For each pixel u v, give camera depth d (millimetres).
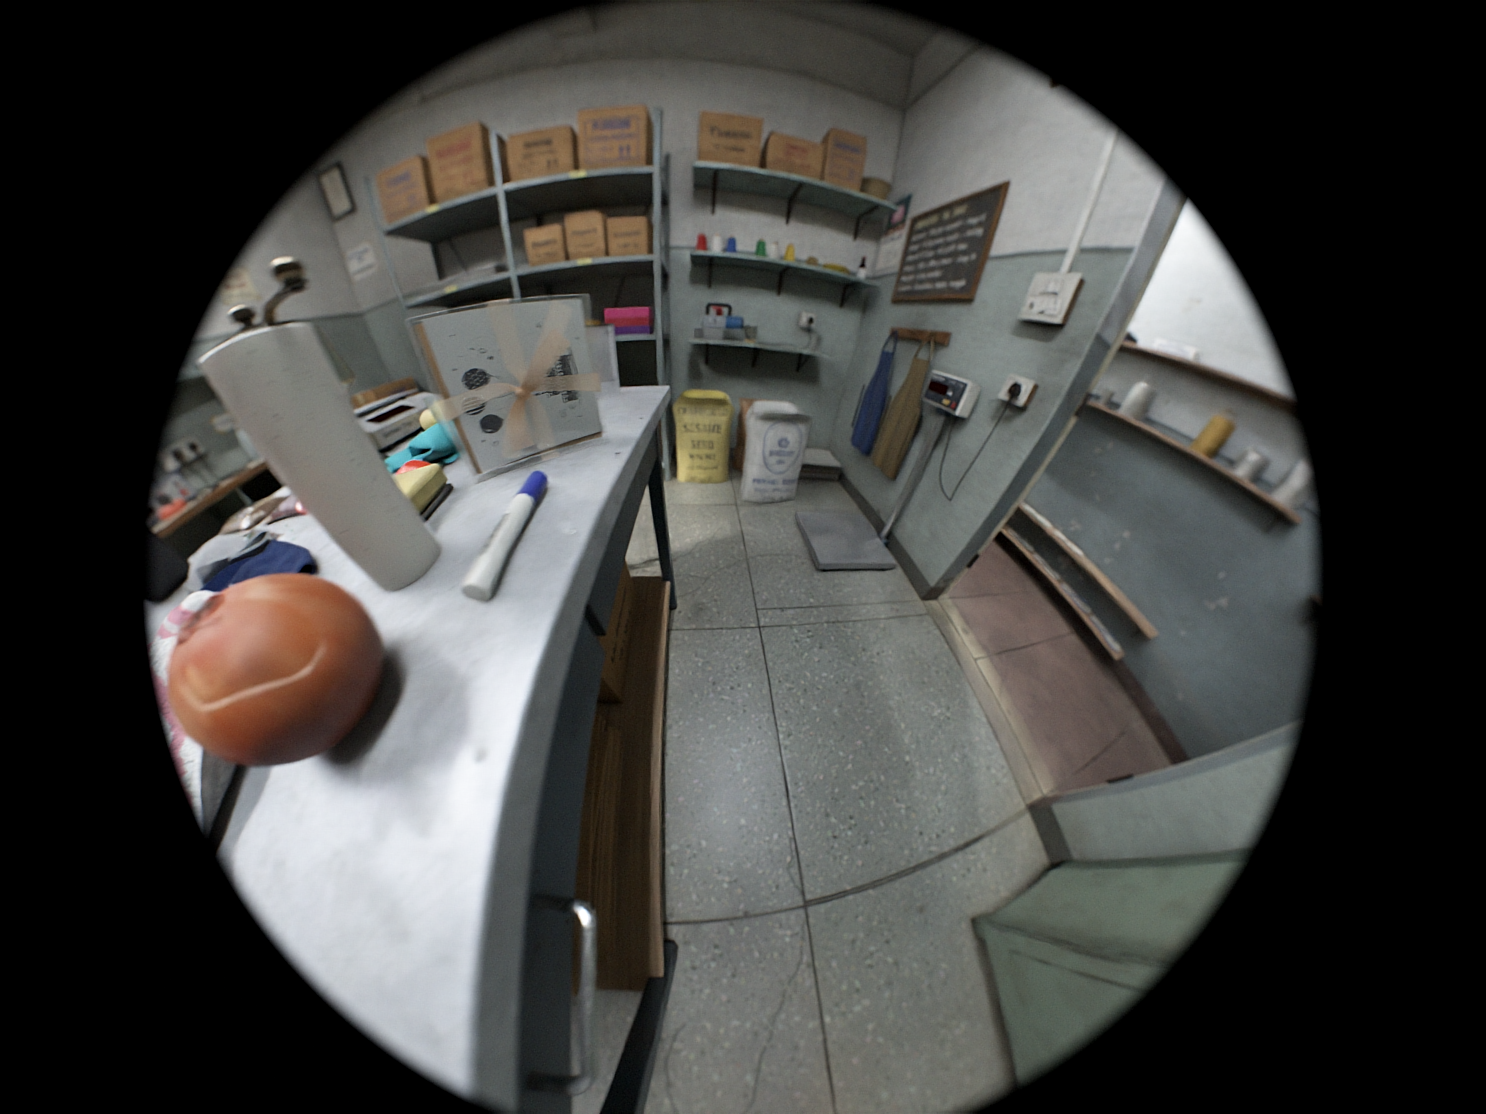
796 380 1806
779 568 1345
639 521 1536
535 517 184
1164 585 696
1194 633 542
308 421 55
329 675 51
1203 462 447
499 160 450
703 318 1325
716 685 913
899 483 1393
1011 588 1390
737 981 342
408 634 105
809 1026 261
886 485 1511
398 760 66
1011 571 1517
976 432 866
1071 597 1173
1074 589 1216
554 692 120
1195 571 549
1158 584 727
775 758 755
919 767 725
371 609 110
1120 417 761
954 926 388
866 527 1544
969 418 886
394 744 69
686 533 1484
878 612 1189
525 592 135
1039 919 263
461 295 906
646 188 759
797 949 396
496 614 123
